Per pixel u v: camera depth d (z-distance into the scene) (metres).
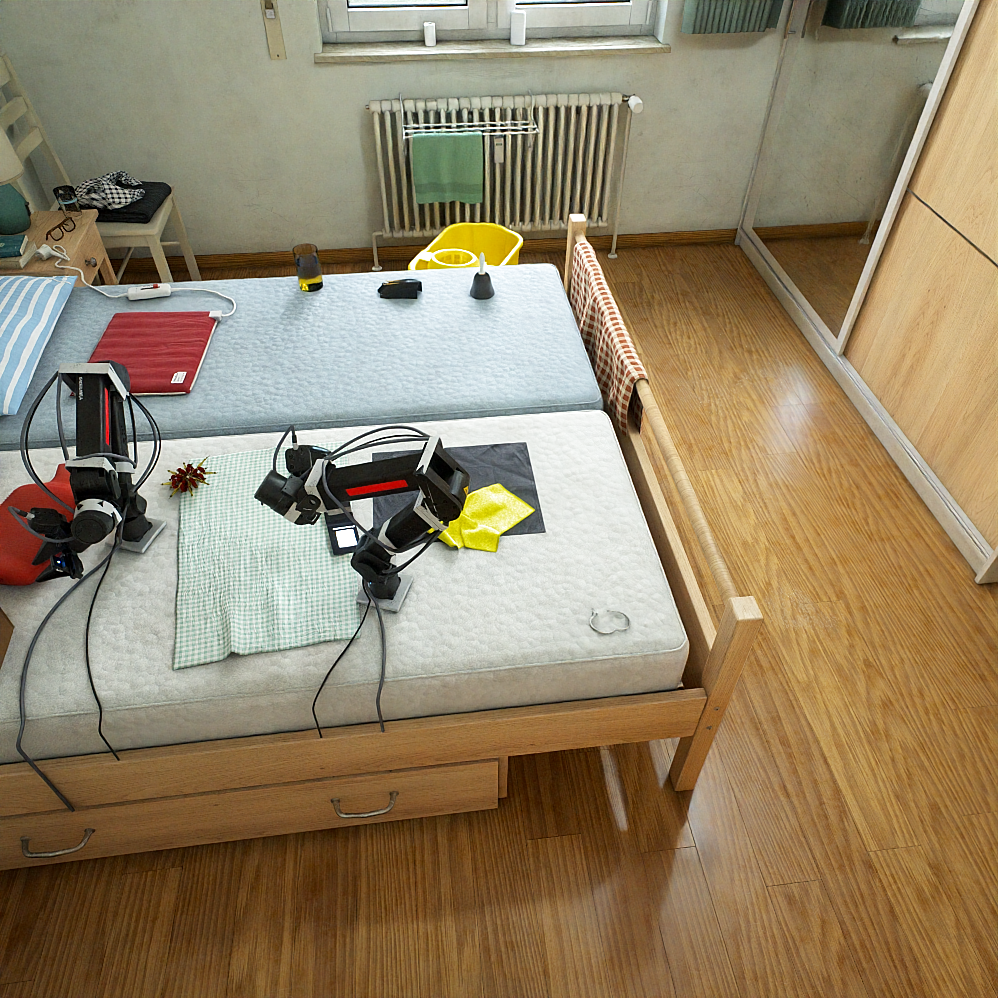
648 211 3.770
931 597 2.336
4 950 1.651
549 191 3.510
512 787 1.906
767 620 2.269
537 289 2.498
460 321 2.359
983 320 2.313
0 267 2.528
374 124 3.223
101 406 1.542
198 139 3.295
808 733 2.016
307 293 2.464
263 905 1.714
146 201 3.050
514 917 1.700
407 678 1.488
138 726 1.467
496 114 3.256
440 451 1.356
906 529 2.533
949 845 1.821
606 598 1.615
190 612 1.576
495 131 3.305
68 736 1.460
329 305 2.415
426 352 2.240
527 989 1.605
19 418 2.010
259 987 1.604
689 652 1.735
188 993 1.597
